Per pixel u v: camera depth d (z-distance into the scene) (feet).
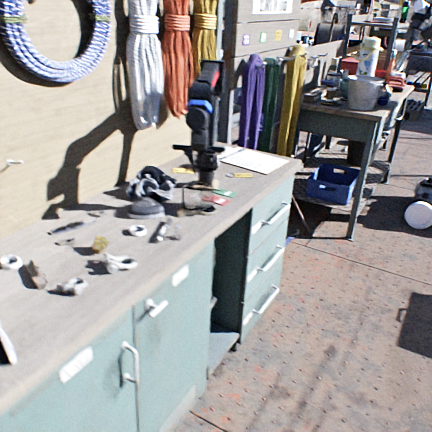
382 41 41.396
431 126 19.631
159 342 4.281
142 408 4.333
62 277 3.663
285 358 6.609
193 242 4.271
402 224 10.812
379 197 12.243
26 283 3.569
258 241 6.085
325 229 10.386
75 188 4.834
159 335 4.243
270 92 7.623
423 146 16.815
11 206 4.178
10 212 4.186
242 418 5.645
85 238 4.247
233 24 6.625
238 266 6.027
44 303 3.356
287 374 6.333
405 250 9.680
